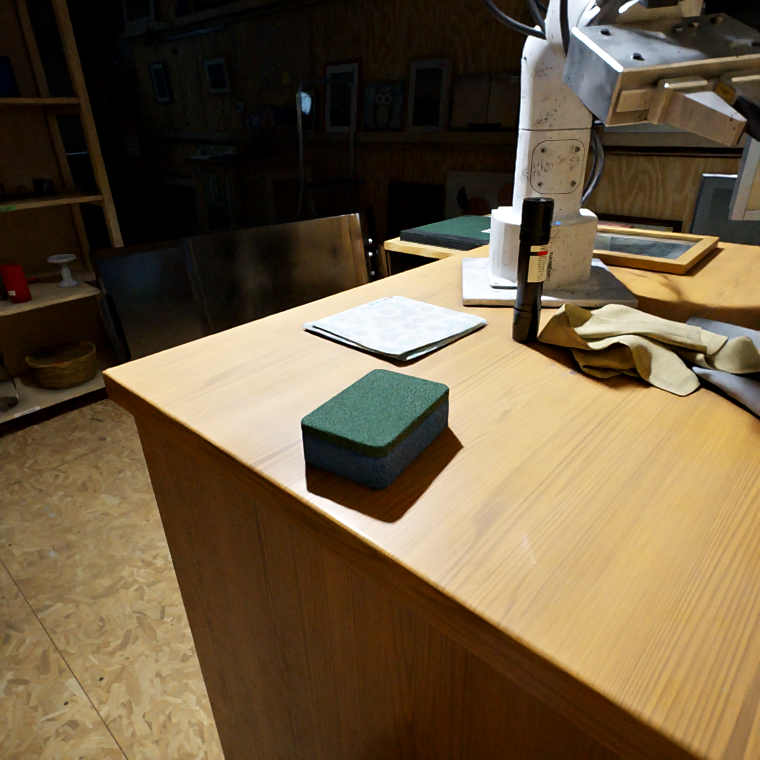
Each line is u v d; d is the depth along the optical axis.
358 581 0.331
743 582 0.257
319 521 0.313
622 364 0.454
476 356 0.501
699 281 0.696
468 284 0.673
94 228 5.705
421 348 0.507
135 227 5.978
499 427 0.388
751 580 0.258
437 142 3.018
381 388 0.377
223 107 4.317
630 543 0.282
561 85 0.568
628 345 0.443
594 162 0.698
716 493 0.316
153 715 1.075
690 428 0.380
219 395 0.443
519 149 0.628
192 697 1.107
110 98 5.490
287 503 0.332
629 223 2.556
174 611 1.301
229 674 0.595
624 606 0.246
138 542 1.517
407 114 3.137
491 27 2.683
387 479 0.323
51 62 5.019
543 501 0.313
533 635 0.234
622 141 2.388
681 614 0.241
